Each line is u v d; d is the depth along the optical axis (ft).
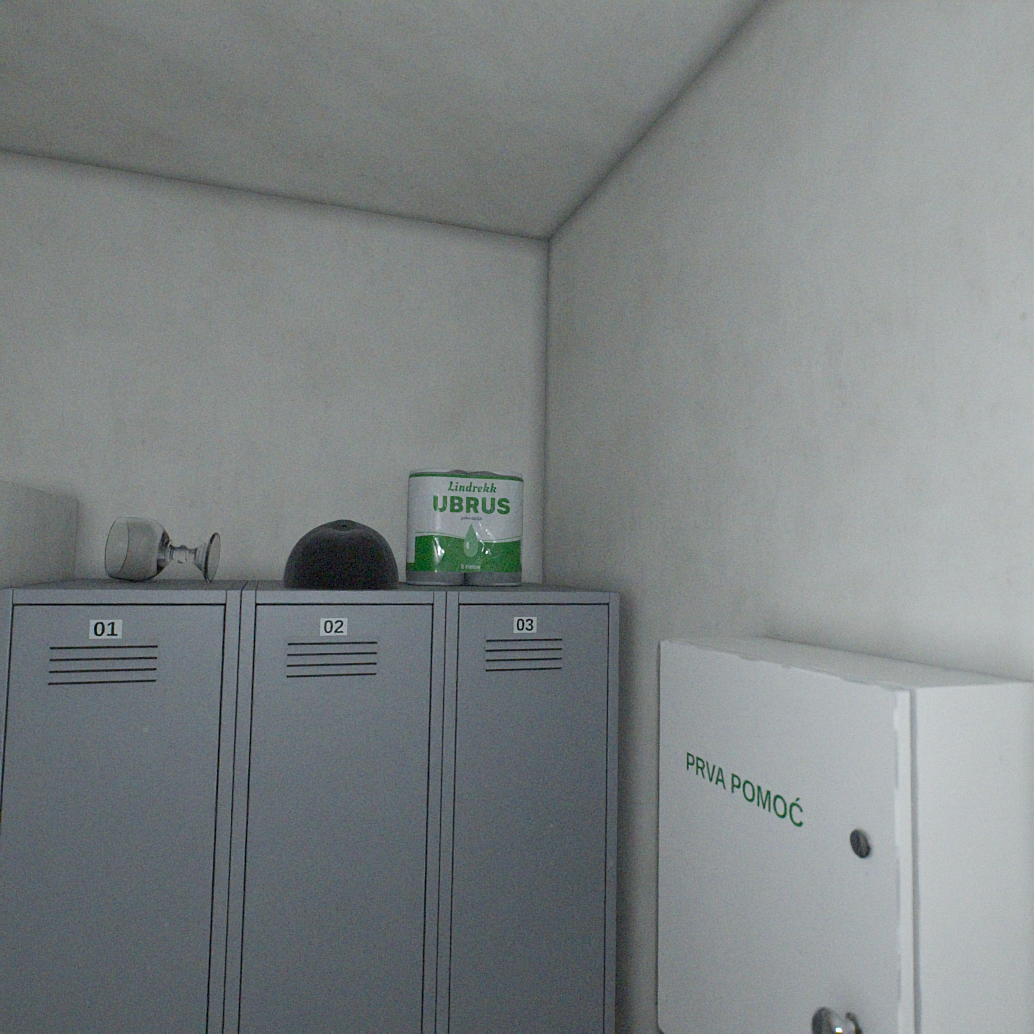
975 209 2.243
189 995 3.388
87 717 3.314
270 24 3.487
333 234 5.275
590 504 4.847
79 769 3.294
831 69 2.859
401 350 5.390
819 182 2.898
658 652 3.941
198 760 3.450
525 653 3.990
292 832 3.566
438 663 3.836
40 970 3.208
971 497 2.219
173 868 3.394
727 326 3.452
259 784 3.530
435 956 3.754
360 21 3.456
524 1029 3.882
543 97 3.997
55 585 3.650
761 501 3.165
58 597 3.302
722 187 3.535
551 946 3.953
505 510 4.678
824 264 2.854
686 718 2.752
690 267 3.782
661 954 2.857
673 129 4.000
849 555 2.675
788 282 3.052
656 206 4.149
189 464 4.894
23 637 3.252
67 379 4.691
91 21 3.490
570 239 5.356
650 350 4.151
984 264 2.207
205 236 4.999
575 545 5.057
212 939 3.431
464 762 3.853
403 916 3.713
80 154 4.665
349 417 5.245
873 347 2.605
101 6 3.393
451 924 3.796
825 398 2.822
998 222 2.170
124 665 3.367
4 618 3.233
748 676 2.411
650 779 3.970
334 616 3.681
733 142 3.462
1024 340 2.081
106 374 4.763
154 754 3.393
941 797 1.874
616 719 4.143
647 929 3.940
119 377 4.786
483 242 5.637
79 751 3.298
